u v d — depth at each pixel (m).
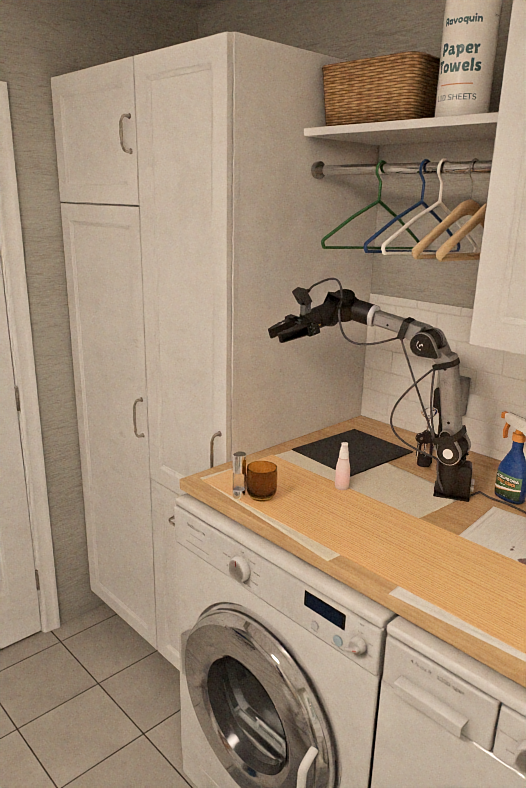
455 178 1.763
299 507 1.518
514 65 1.151
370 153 1.887
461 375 1.866
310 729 1.345
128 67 1.739
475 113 1.425
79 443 2.478
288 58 1.577
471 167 1.401
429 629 1.137
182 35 2.369
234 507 1.516
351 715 1.306
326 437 1.975
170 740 2.087
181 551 1.684
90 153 1.993
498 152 1.205
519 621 1.122
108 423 2.278
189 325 1.788
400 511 1.510
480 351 1.805
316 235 1.808
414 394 2.004
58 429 2.408
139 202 1.841
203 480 1.650
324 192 1.788
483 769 1.079
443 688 1.102
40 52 2.030
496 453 1.834
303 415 1.968
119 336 2.092
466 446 1.579
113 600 2.544
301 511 1.498
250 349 1.733
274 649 1.408
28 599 2.501
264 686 1.421
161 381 1.957
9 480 2.319
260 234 1.655
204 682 1.635
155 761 2.008
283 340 1.579
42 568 2.496
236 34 1.451
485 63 1.395
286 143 1.641
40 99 2.065
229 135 1.511
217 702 1.645
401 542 1.373
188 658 1.668
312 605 1.317
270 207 1.657
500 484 1.583
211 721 1.643
